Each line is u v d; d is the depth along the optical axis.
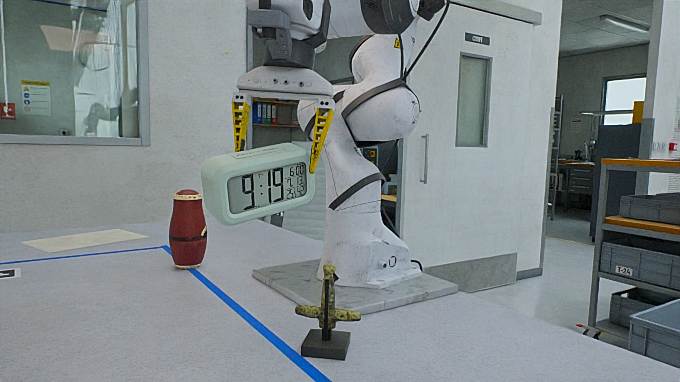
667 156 5.148
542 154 3.938
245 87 0.565
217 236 1.378
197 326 0.704
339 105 0.856
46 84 5.727
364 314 0.768
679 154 5.299
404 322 0.741
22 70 5.587
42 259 1.068
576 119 8.911
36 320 0.712
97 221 2.176
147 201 2.285
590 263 4.594
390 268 0.916
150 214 2.299
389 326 0.723
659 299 2.679
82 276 0.945
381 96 0.818
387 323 0.735
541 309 3.234
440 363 0.603
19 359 0.586
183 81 2.316
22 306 0.769
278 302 0.819
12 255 1.098
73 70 5.867
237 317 0.744
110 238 1.308
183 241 0.990
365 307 0.767
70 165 2.093
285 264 1.016
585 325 2.958
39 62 5.669
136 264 1.046
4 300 0.795
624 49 8.119
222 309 0.778
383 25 0.608
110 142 2.165
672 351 1.295
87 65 5.927
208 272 0.996
